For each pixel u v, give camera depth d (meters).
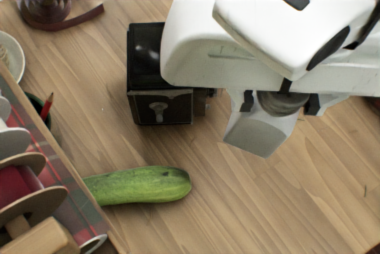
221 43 0.401
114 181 0.760
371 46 0.422
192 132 0.824
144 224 0.784
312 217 0.787
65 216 0.470
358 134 0.823
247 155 0.814
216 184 0.801
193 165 0.809
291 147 0.817
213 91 0.776
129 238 0.778
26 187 0.406
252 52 0.347
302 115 0.832
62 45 0.865
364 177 0.804
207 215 0.788
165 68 0.436
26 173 0.422
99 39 0.868
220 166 0.809
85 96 0.840
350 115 0.832
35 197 0.403
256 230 0.782
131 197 0.762
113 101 0.838
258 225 0.784
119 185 0.758
